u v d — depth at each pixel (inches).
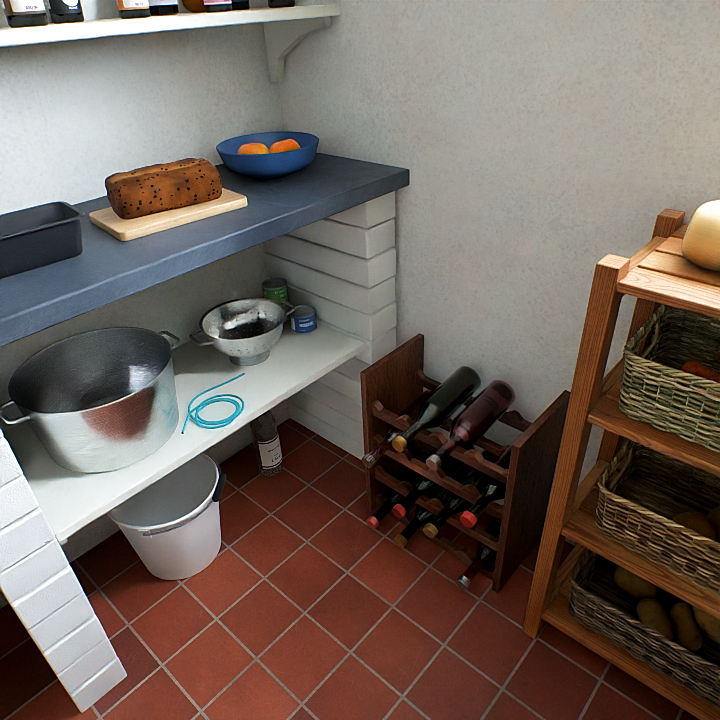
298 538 61.63
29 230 34.76
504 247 49.91
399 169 52.86
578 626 47.61
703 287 30.44
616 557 40.32
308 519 63.81
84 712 47.10
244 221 42.47
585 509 44.21
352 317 60.23
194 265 38.95
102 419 42.03
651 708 45.48
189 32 50.77
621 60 37.46
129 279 35.70
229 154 48.76
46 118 44.62
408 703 46.84
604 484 40.70
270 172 49.40
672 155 37.90
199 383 55.36
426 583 56.27
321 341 61.02
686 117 36.39
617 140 39.83
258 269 66.49
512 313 52.40
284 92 59.65
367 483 62.22
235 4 47.88
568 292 47.62
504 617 52.92
